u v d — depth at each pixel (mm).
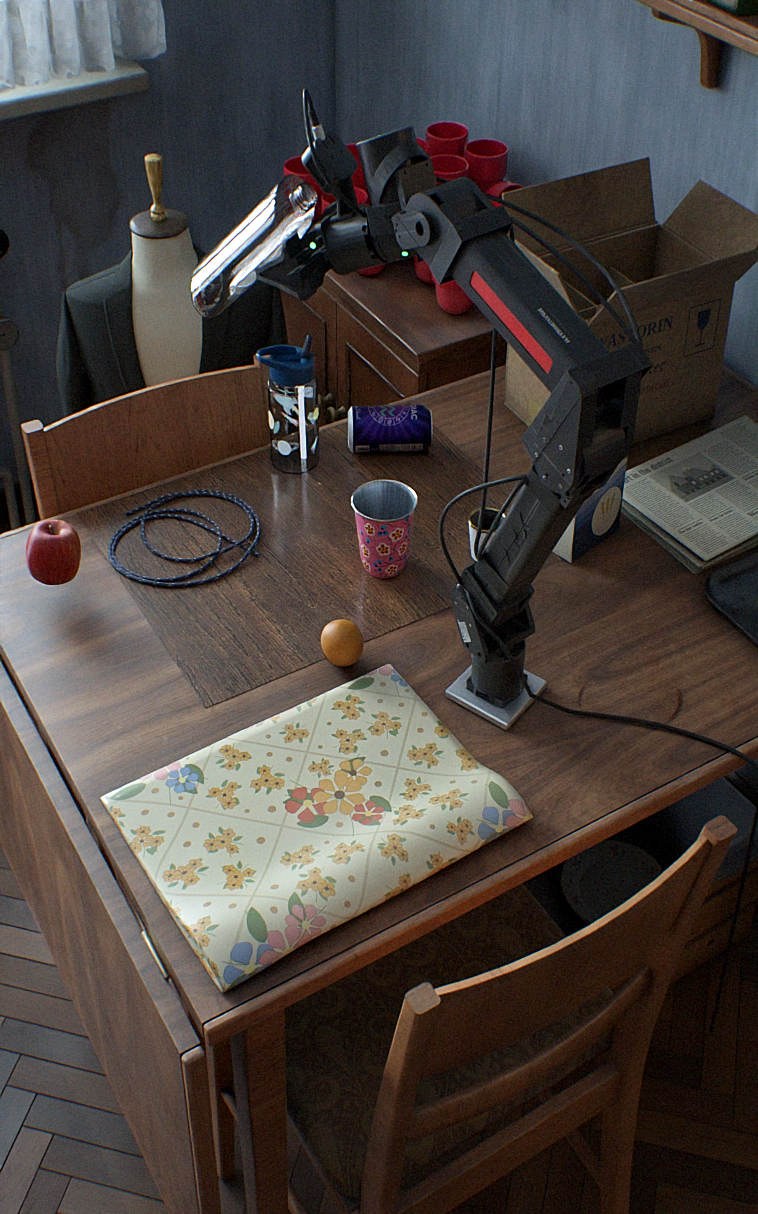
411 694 1633
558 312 1336
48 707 1617
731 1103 2120
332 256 1493
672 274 1823
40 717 1604
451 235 1365
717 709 1625
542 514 1414
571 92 2403
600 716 1609
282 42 3008
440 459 2003
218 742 1575
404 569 1813
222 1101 1904
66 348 2288
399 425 1975
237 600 1763
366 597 1770
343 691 1636
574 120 2418
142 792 1514
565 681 1658
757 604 1763
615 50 2274
